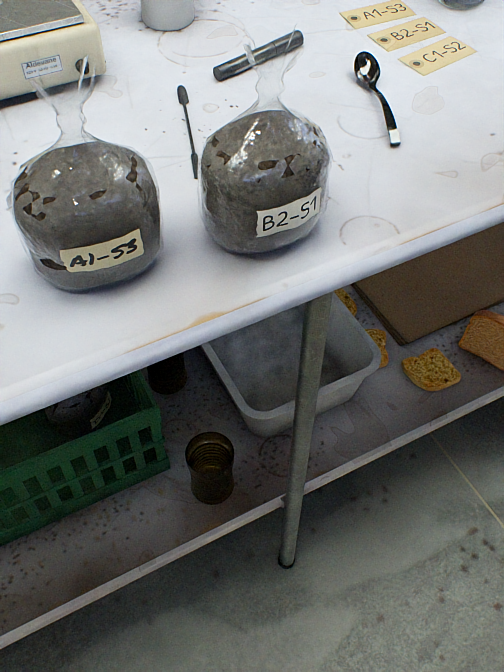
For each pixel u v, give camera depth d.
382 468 1.511
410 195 0.710
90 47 0.792
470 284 1.458
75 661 1.267
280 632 1.299
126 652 1.276
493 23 0.925
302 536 1.414
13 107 0.801
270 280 0.635
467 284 1.458
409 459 1.525
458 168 0.737
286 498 1.140
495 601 1.338
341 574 1.366
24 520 1.097
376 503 1.460
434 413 1.272
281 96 0.820
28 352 0.581
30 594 1.065
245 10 0.946
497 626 1.309
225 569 1.371
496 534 1.420
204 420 1.259
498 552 1.397
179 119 0.790
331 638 1.293
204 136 0.770
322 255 0.655
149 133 0.773
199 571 1.368
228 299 0.620
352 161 0.744
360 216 0.690
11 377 0.565
